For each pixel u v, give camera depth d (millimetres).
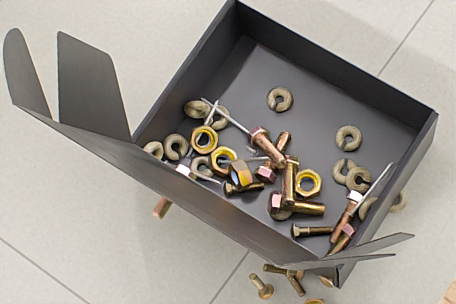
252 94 1646
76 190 1620
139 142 1531
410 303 1537
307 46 1570
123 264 1581
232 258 1573
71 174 1628
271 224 1583
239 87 1650
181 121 1636
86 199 1615
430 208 1576
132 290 1569
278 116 1632
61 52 1321
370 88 1569
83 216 1607
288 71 1653
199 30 1685
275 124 1629
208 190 1475
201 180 1610
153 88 1661
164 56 1676
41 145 1645
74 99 1333
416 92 1631
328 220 1579
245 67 1659
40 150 1643
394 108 1582
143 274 1575
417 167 1596
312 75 1648
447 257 1553
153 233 1592
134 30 1692
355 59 1653
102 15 1704
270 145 1578
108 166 1628
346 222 1556
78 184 1623
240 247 1577
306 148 1614
